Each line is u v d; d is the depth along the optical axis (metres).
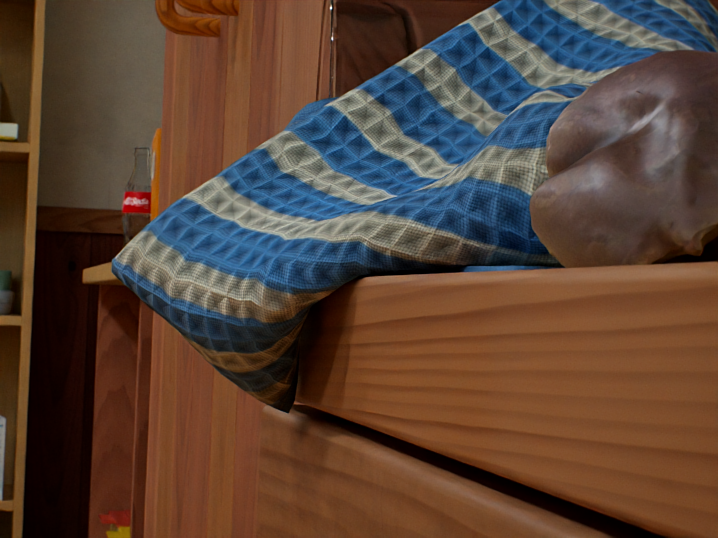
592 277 0.244
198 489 1.145
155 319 1.510
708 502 0.200
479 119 0.467
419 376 0.339
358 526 0.384
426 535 0.324
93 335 3.798
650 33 0.477
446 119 0.468
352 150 0.460
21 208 3.755
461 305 0.311
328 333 0.434
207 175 1.173
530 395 0.268
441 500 0.314
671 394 0.213
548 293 0.262
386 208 0.400
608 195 0.327
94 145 3.810
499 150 0.391
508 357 0.281
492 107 0.470
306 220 0.427
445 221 0.389
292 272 0.408
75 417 3.790
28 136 3.717
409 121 0.467
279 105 0.879
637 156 0.331
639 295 0.225
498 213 0.383
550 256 0.387
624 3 0.493
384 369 0.370
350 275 0.402
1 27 3.751
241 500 0.948
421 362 0.338
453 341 0.315
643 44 0.471
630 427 0.226
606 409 0.235
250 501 0.915
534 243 0.385
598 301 0.240
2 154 3.526
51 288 3.783
